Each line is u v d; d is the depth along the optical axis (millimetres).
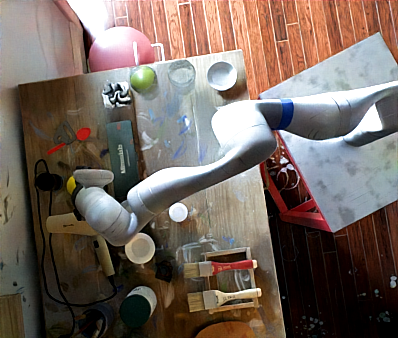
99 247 1240
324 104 812
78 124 1317
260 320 1248
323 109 809
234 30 2232
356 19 2205
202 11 2248
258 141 718
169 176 787
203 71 1308
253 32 2227
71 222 1229
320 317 2111
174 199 798
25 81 1464
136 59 1775
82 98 1321
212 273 1221
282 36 2218
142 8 2265
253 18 2232
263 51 2218
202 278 1265
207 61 1309
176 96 1306
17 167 1306
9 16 1408
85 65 2234
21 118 1387
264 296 1252
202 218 1277
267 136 725
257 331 1247
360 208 1225
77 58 2113
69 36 2091
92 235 1240
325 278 2122
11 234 1206
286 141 1249
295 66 2204
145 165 1297
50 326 1277
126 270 1277
